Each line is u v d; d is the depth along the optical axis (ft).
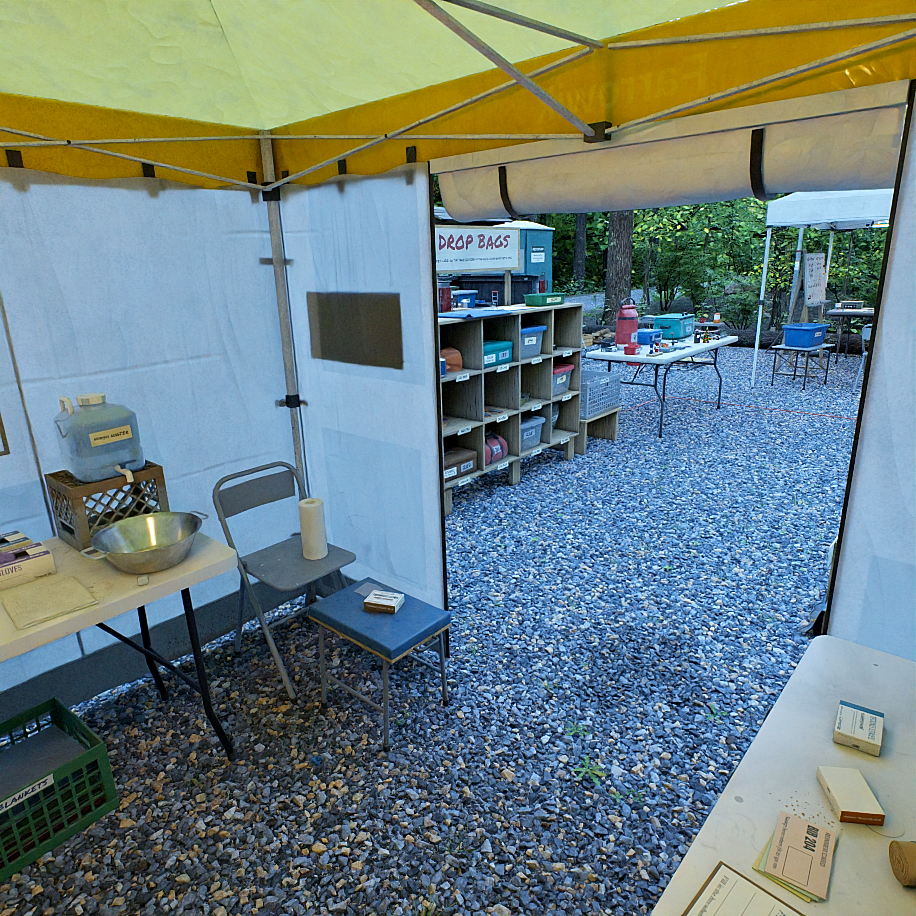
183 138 7.358
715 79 4.815
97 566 6.231
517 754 7.014
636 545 11.985
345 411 8.699
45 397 7.062
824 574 10.709
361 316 8.008
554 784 6.587
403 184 7.038
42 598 5.589
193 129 7.711
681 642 8.915
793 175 4.727
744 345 36.227
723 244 72.805
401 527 8.521
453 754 7.022
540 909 5.340
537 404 15.262
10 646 5.014
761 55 4.580
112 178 7.137
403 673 8.419
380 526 8.783
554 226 120.161
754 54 4.606
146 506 7.413
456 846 5.943
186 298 8.004
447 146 6.580
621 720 7.471
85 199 6.987
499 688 8.104
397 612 7.341
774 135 4.678
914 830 3.155
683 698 7.804
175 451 8.263
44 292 6.856
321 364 8.824
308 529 8.236
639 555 11.552
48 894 5.581
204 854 5.940
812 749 3.686
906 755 3.622
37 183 6.607
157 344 7.841
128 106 7.073
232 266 8.374
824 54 4.334
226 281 8.360
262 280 8.722
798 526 12.594
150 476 6.824
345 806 6.401
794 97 4.507
